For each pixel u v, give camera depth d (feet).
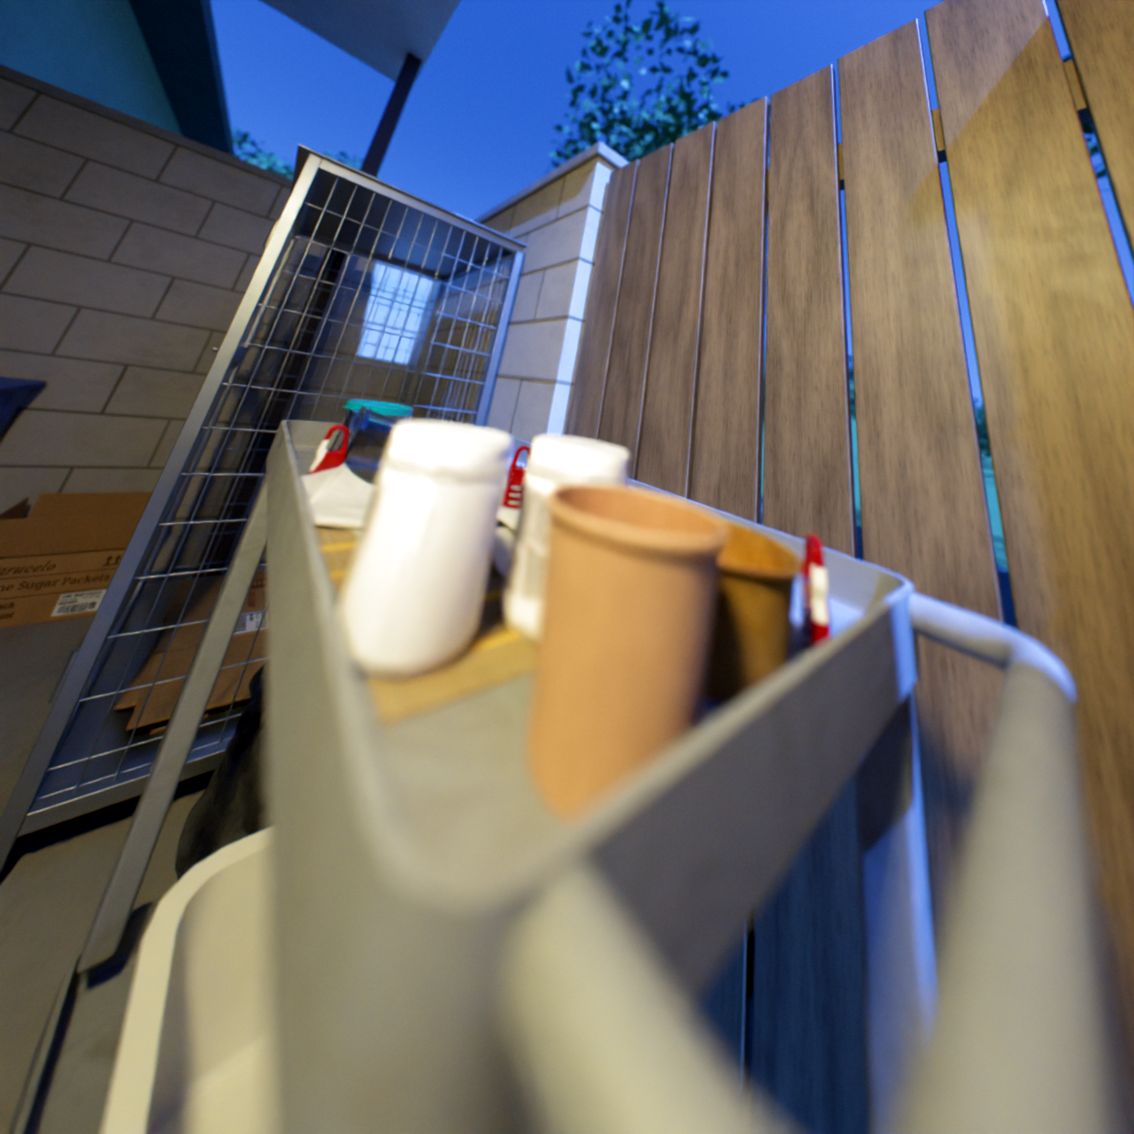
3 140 4.777
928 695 1.468
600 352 3.544
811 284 2.298
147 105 12.013
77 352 4.942
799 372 2.190
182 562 5.299
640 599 0.515
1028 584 1.378
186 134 15.097
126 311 5.256
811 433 2.046
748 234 2.746
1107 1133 0.241
